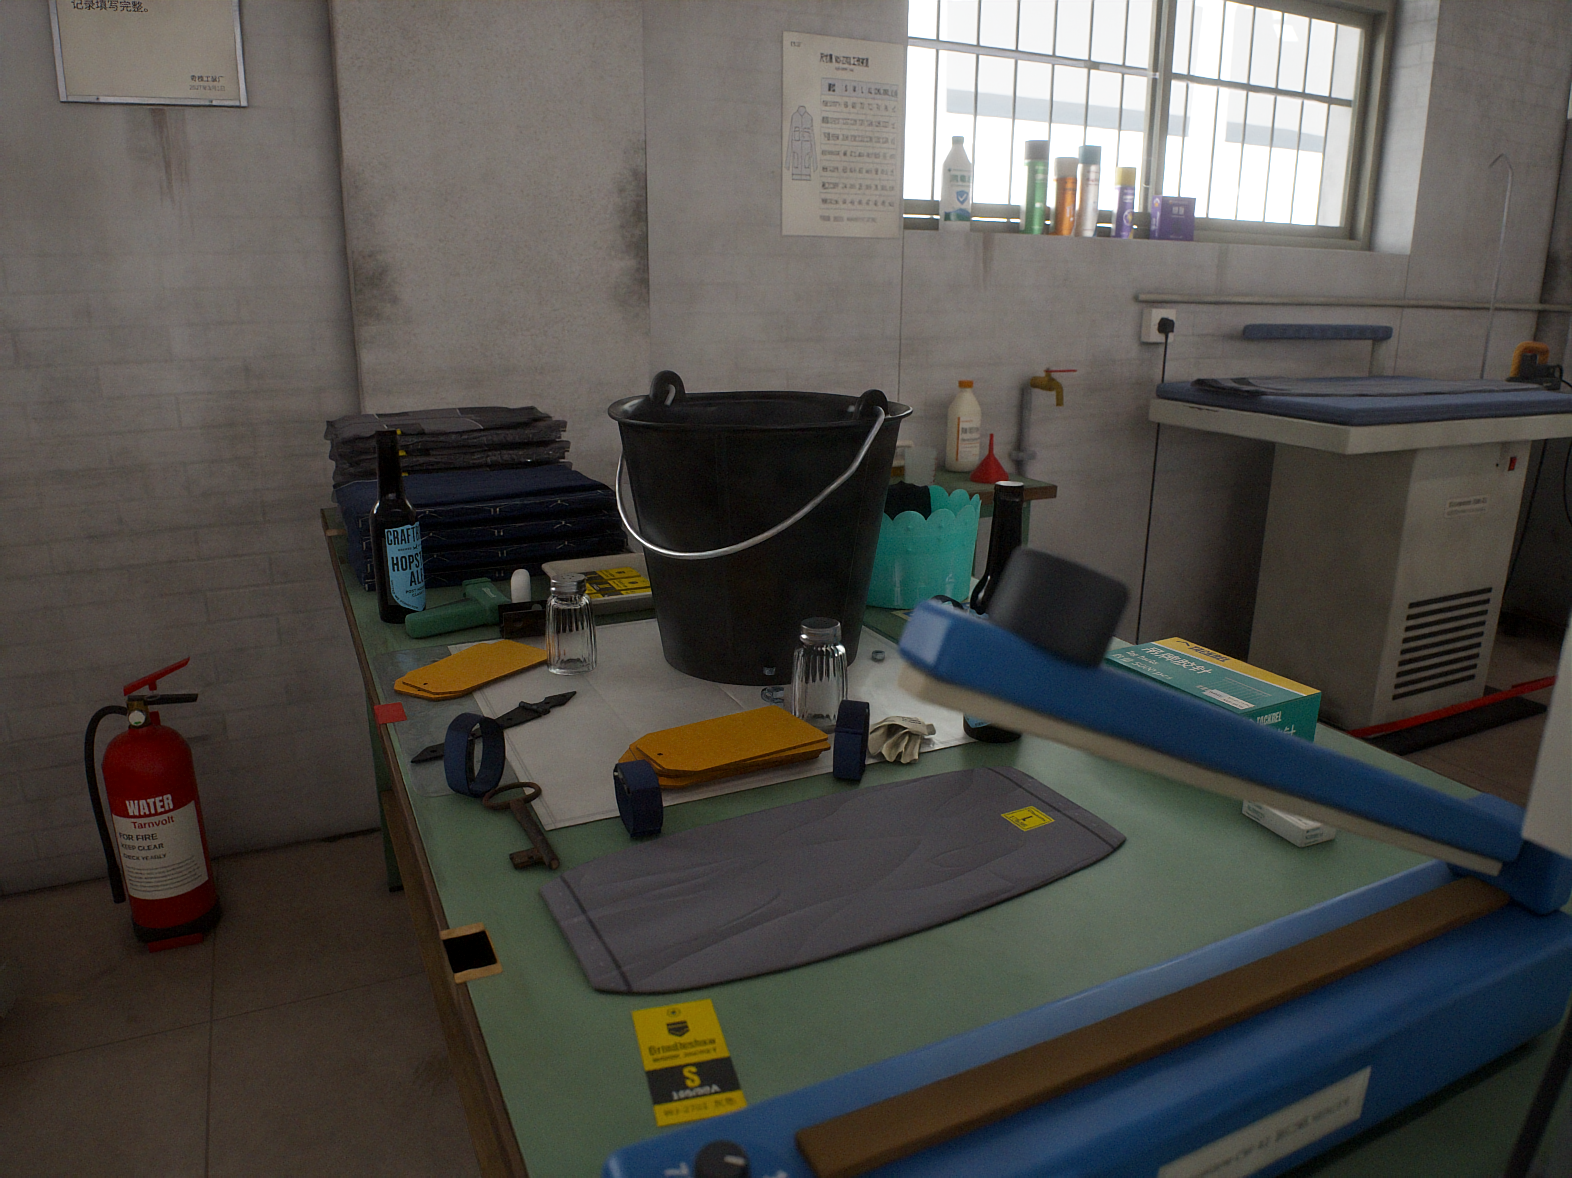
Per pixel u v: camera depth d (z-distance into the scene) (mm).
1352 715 2758
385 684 1073
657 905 690
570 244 2048
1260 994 480
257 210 1905
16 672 1923
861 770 884
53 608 1924
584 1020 586
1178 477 3058
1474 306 3429
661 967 626
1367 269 3187
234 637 2078
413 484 1530
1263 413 2454
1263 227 3218
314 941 1899
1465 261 3381
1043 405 2783
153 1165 1389
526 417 1794
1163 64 2865
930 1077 441
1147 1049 447
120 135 1781
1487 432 2453
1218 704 876
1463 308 3435
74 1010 1691
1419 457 2519
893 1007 599
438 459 1694
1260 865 745
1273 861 750
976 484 2422
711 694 1051
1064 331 2752
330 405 2047
